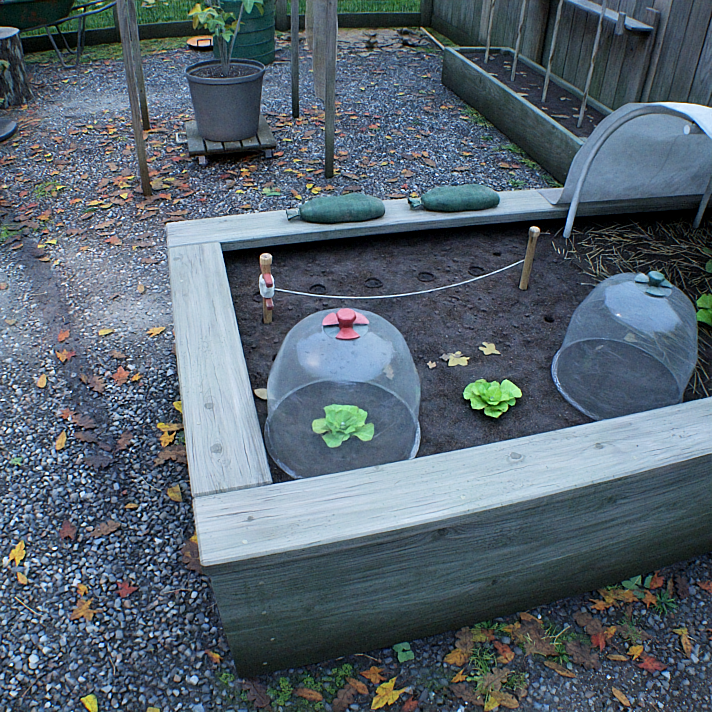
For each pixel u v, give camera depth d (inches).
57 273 97.98
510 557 49.76
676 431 49.15
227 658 53.93
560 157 127.07
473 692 52.01
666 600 58.83
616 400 56.83
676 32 116.02
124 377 80.16
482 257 74.18
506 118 145.52
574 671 53.67
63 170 126.97
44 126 146.66
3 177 124.14
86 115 151.97
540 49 161.94
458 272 71.72
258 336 61.96
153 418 75.48
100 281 96.61
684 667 53.59
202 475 44.51
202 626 55.93
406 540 43.84
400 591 48.53
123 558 61.10
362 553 43.46
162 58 190.89
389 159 133.72
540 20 157.37
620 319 66.45
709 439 48.55
